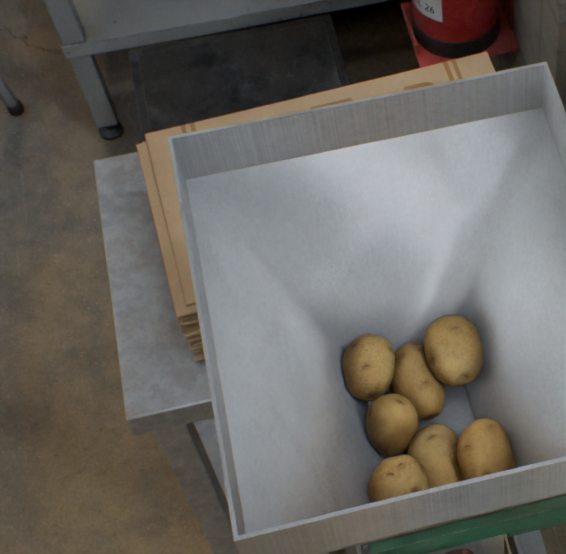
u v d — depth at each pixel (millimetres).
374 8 2657
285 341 1078
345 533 868
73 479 2116
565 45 1737
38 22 2645
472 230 1138
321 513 999
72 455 2138
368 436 1129
